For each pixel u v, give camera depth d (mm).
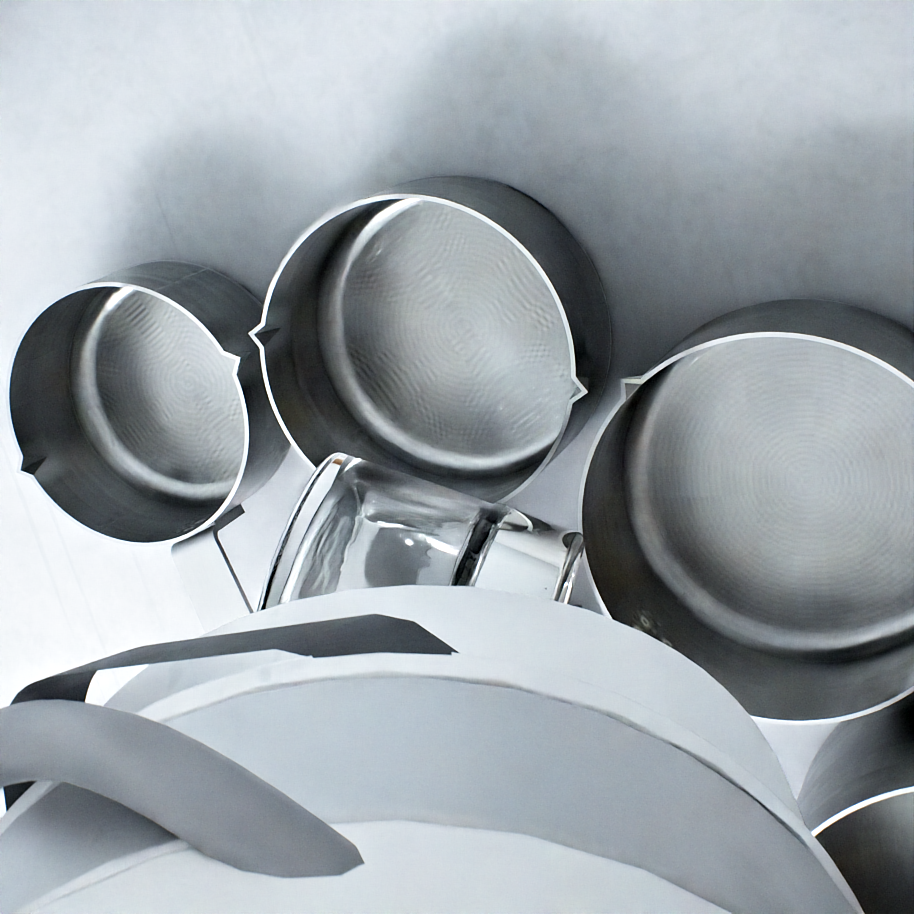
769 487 346
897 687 319
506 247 350
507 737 118
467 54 343
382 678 126
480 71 343
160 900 102
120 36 367
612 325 348
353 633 135
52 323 371
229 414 382
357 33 350
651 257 342
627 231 342
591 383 335
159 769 106
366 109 353
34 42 374
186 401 384
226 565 359
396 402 368
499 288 353
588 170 341
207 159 368
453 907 97
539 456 358
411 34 346
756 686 337
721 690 174
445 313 359
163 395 386
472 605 171
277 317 345
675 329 344
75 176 379
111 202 378
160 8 362
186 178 371
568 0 334
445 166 351
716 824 118
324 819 107
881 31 317
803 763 360
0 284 393
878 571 343
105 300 383
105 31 368
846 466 339
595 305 336
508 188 342
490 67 342
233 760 116
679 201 337
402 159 354
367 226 359
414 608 169
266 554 389
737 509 349
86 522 371
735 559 352
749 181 332
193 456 388
